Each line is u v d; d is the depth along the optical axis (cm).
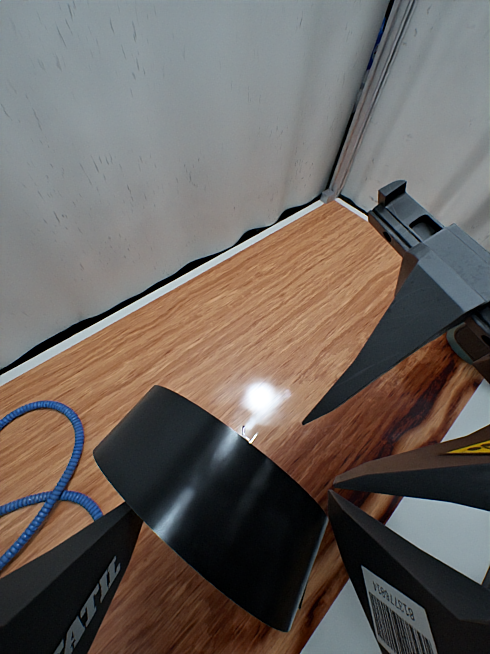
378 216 12.2
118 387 44.6
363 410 44.8
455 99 49.5
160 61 31.5
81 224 37.6
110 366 46.4
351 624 31.6
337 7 41.6
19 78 24.7
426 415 44.9
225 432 9.1
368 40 49.8
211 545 7.5
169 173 42.1
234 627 30.8
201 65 33.4
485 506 7.3
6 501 35.8
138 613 31.0
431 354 51.2
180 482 8.2
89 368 46.0
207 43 32.1
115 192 37.9
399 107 56.2
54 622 5.9
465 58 45.4
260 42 37.3
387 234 12.4
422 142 56.6
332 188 74.4
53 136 29.0
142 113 33.7
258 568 7.8
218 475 8.4
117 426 11.2
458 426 44.4
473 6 41.9
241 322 52.7
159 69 32.0
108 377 45.4
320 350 50.3
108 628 30.3
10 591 5.5
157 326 51.1
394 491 8.9
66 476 35.9
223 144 43.0
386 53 49.7
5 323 41.2
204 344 49.7
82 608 6.7
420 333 8.5
